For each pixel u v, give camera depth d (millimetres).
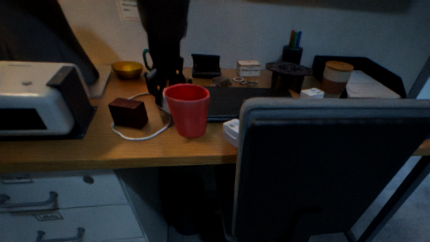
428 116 472
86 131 581
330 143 454
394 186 1788
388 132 457
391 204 925
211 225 1395
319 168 507
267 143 429
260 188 528
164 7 421
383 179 579
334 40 972
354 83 905
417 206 1656
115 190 609
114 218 686
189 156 549
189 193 1313
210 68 893
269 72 981
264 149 439
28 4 575
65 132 524
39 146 526
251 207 581
